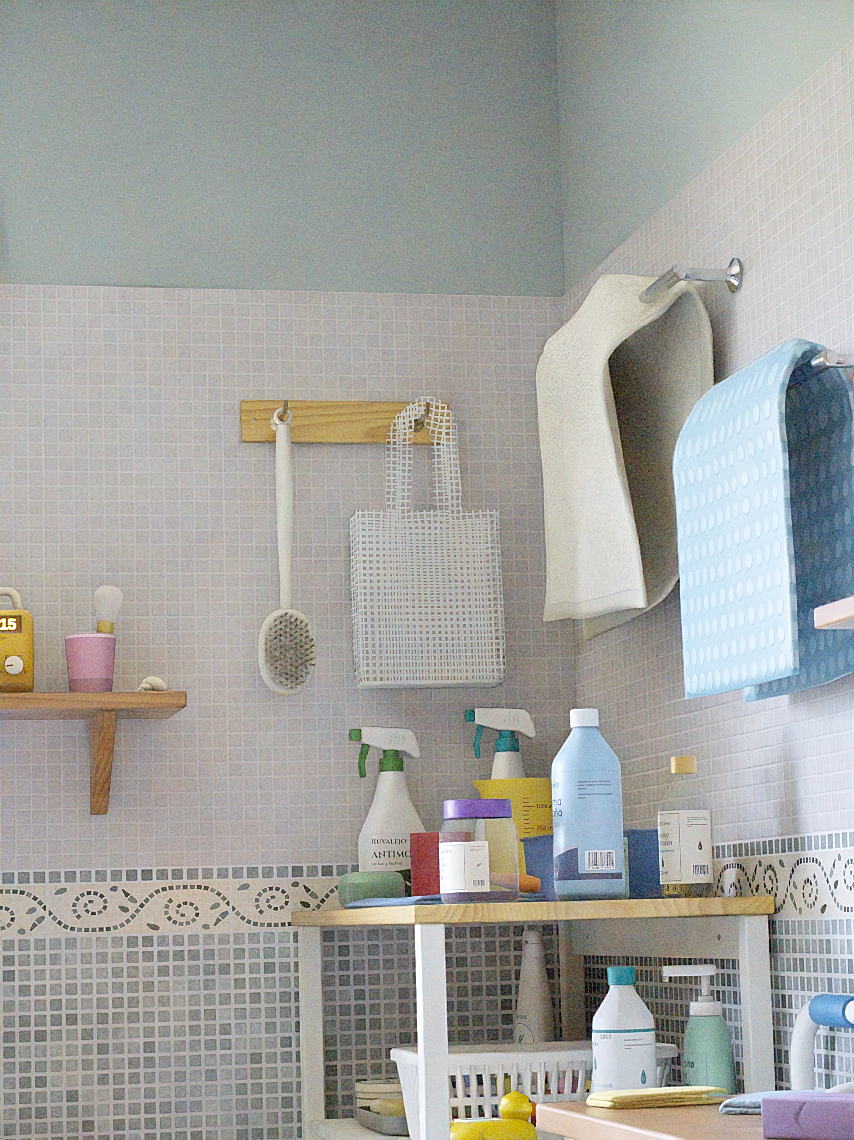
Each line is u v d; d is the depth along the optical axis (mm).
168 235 3789
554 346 3383
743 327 3108
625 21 3605
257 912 3682
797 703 2931
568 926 3731
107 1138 3599
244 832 3692
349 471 3792
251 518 3753
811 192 2890
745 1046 2976
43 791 3642
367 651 3763
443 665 3687
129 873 3652
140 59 3815
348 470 3791
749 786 3085
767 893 3025
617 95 3642
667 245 3394
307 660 3654
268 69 3853
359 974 3700
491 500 3830
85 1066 3605
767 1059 2963
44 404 3712
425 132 3891
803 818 2912
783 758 2974
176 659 3704
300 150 3847
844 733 2793
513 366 3864
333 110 3866
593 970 3724
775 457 2667
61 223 3759
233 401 3769
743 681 2758
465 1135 2950
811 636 2776
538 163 3921
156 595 3710
